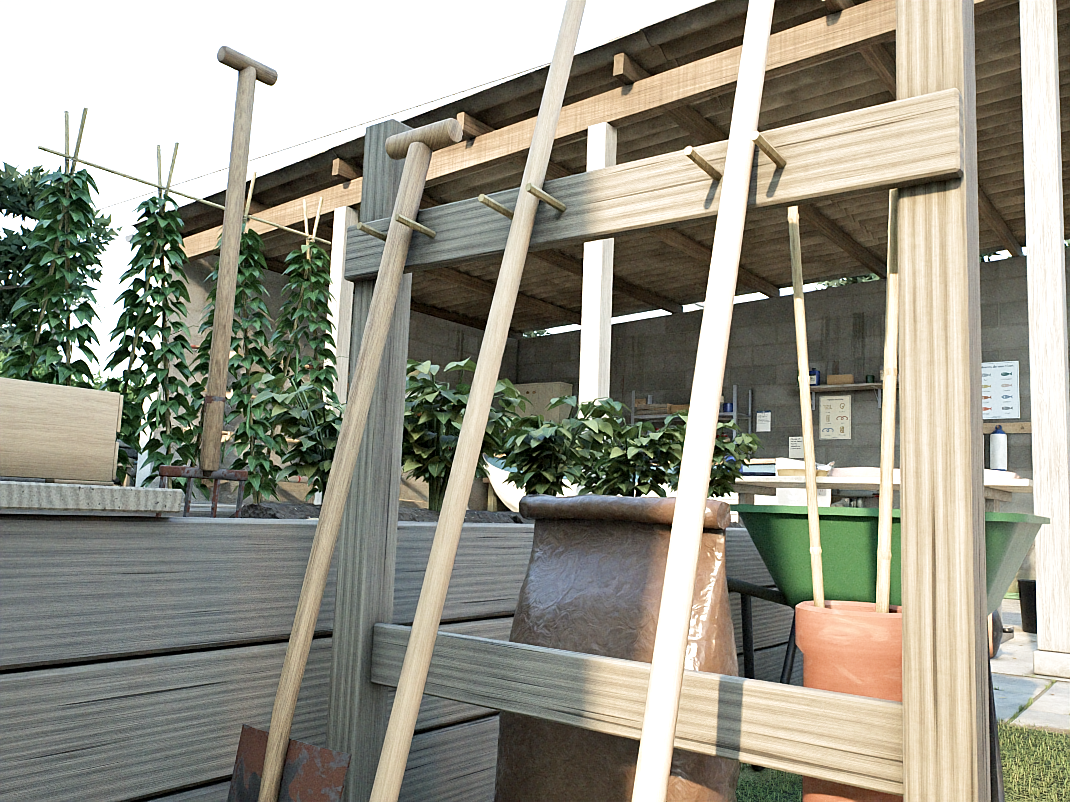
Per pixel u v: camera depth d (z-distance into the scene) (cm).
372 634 124.2
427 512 185.8
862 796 89.7
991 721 167.8
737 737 91.4
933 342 82.8
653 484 250.7
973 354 82.7
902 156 84.3
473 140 558.9
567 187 107.8
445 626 153.9
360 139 601.6
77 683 103.9
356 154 614.1
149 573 111.5
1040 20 370.2
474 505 1045.6
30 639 100.0
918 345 83.5
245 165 172.8
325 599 133.1
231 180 171.5
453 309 1028.1
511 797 124.4
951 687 78.4
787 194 90.8
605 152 495.2
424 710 148.5
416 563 148.5
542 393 1059.6
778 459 602.1
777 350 919.2
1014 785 193.5
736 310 952.0
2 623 97.8
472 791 157.0
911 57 87.2
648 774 71.8
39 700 100.5
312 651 130.8
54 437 109.9
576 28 116.0
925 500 81.5
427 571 92.4
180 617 114.5
